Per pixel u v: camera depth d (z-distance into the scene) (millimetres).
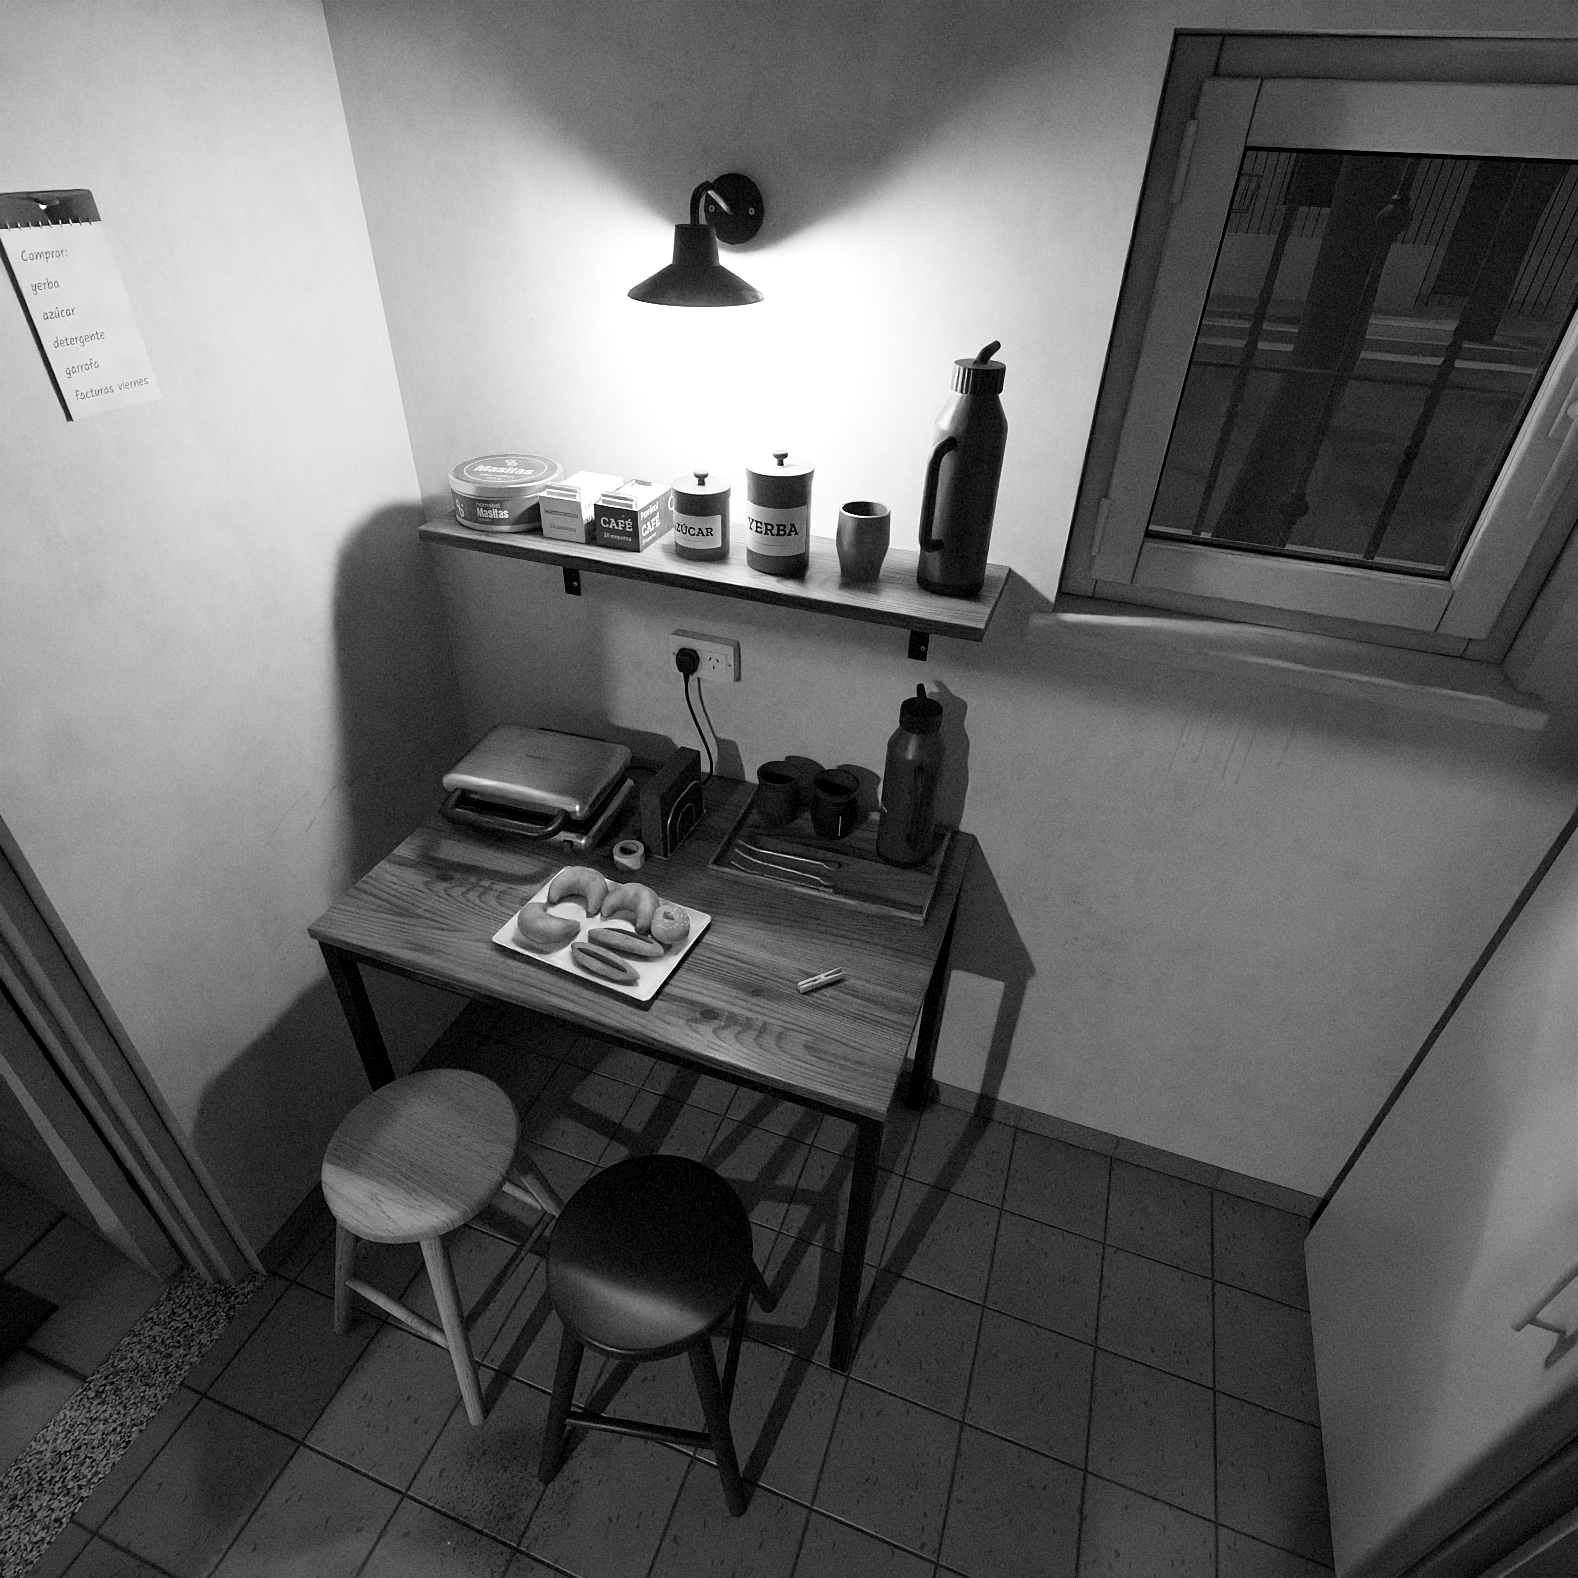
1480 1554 1206
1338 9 939
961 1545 1425
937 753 1427
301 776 1528
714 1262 1316
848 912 1466
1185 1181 1931
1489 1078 1267
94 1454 1486
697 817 1645
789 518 1262
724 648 1576
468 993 1360
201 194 1162
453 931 1406
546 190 1293
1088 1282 1756
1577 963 1132
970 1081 1996
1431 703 1220
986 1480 1495
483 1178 1407
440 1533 1417
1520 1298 1092
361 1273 1728
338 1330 1633
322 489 1440
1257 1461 1528
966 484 1175
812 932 1428
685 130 1195
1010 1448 1532
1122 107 1037
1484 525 1187
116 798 1231
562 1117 2008
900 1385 1603
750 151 1183
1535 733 1244
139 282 1114
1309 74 1027
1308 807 1407
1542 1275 1063
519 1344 1637
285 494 1377
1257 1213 1879
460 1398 1568
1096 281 1134
